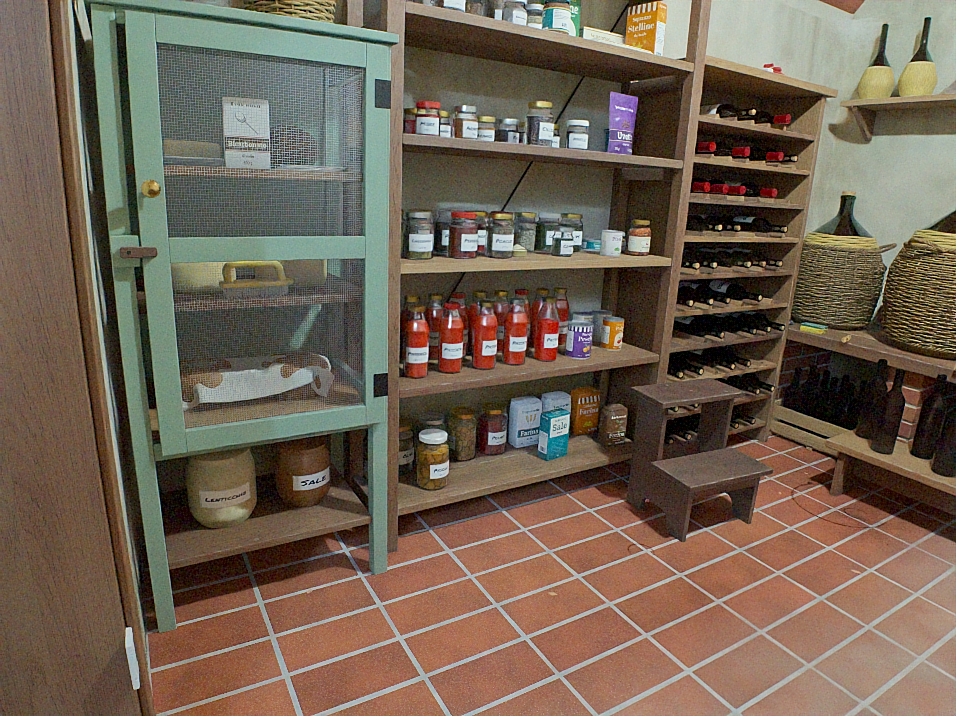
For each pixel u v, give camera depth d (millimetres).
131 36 1047
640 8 1908
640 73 1947
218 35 1117
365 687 1262
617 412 2182
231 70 1504
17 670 779
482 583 1629
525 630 1457
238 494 1490
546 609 1536
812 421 2576
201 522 1494
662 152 2092
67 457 750
